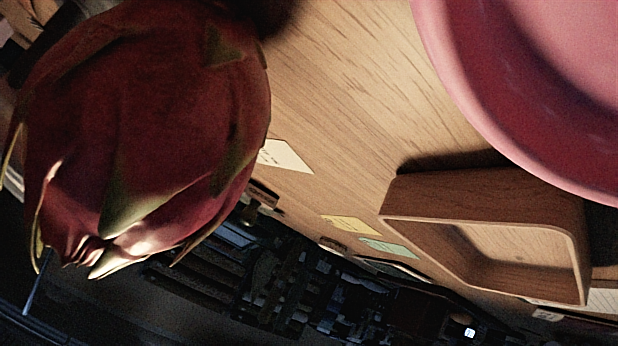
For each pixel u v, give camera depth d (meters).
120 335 3.085
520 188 0.102
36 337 1.859
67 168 0.055
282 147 0.223
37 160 0.051
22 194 0.110
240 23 0.092
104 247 0.072
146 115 0.059
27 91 0.052
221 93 0.074
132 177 0.059
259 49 0.099
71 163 0.055
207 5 0.086
